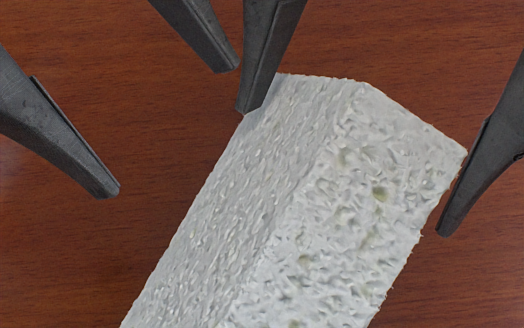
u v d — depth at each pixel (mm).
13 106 329
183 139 716
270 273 338
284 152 365
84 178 349
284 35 382
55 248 686
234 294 338
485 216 680
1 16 769
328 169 340
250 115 412
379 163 344
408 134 346
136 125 722
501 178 691
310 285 342
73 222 693
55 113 338
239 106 390
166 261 407
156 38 752
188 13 369
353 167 342
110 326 661
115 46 751
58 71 745
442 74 728
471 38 739
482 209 683
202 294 361
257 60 380
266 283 338
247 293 337
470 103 717
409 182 348
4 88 328
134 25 758
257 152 386
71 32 759
